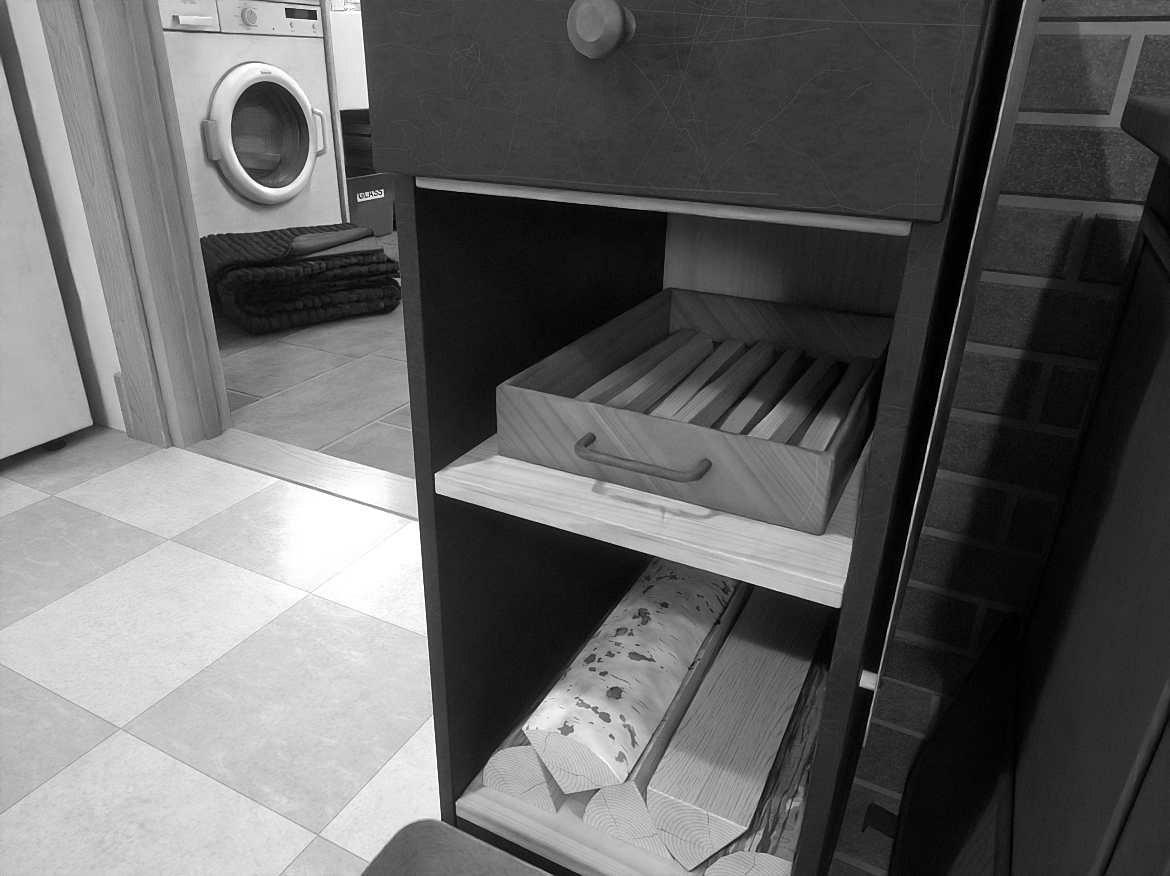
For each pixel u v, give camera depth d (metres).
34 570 1.240
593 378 0.773
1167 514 0.356
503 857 0.699
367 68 0.495
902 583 0.533
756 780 0.702
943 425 0.667
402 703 0.997
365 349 2.210
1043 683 0.568
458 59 0.465
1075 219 0.772
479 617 0.740
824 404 0.736
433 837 0.733
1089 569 0.499
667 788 0.690
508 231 0.650
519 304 0.689
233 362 2.099
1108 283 0.780
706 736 0.744
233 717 0.971
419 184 0.535
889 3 0.359
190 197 1.522
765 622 0.900
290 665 1.056
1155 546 0.363
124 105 1.376
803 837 0.585
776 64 0.389
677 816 0.687
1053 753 0.479
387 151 0.510
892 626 0.532
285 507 1.426
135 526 1.360
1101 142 0.741
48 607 1.158
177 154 1.480
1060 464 0.857
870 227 0.417
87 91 1.354
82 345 1.659
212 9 2.523
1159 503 0.373
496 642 0.781
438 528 0.649
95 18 1.308
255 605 1.170
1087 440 0.621
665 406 0.701
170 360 1.555
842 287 0.883
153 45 1.399
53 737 0.938
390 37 0.480
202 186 2.623
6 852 0.802
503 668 0.806
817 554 0.531
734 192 0.420
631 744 0.722
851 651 0.511
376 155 0.515
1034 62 0.743
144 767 0.901
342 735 0.948
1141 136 0.469
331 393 1.915
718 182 0.422
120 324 1.545
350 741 0.940
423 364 0.589
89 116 1.374
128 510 1.408
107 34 1.327
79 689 1.009
